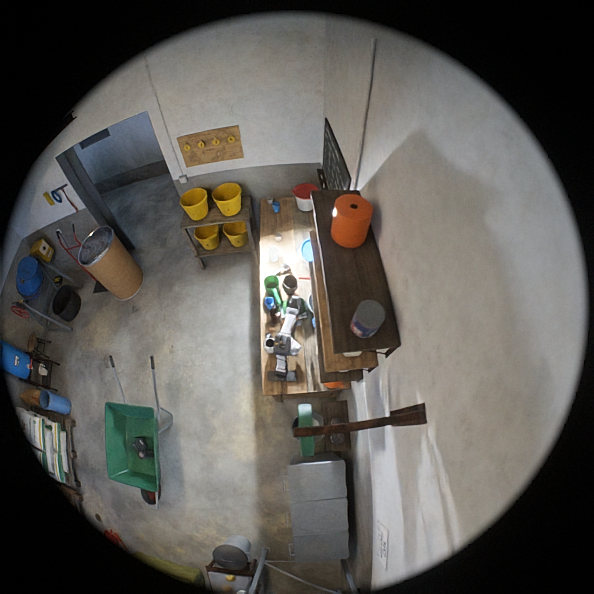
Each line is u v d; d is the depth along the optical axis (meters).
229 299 3.097
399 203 0.807
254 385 2.671
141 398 2.592
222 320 2.987
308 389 1.824
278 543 1.896
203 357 2.805
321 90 1.628
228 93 1.590
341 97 1.214
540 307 0.272
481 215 0.405
